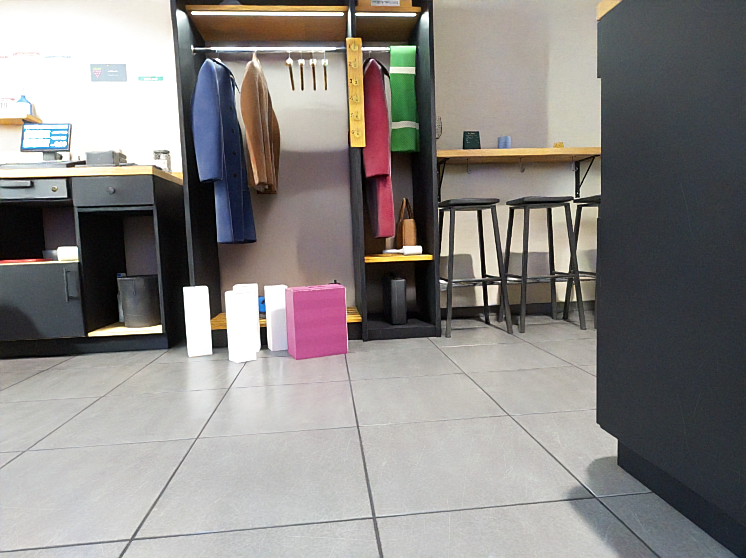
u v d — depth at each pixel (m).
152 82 2.949
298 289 2.251
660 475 0.985
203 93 2.431
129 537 0.921
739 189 0.739
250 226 2.911
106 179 2.424
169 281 2.632
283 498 1.041
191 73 2.607
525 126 3.197
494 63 3.144
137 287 2.565
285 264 3.105
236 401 1.692
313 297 2.262
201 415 1.566
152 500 1.052
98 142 2.949
